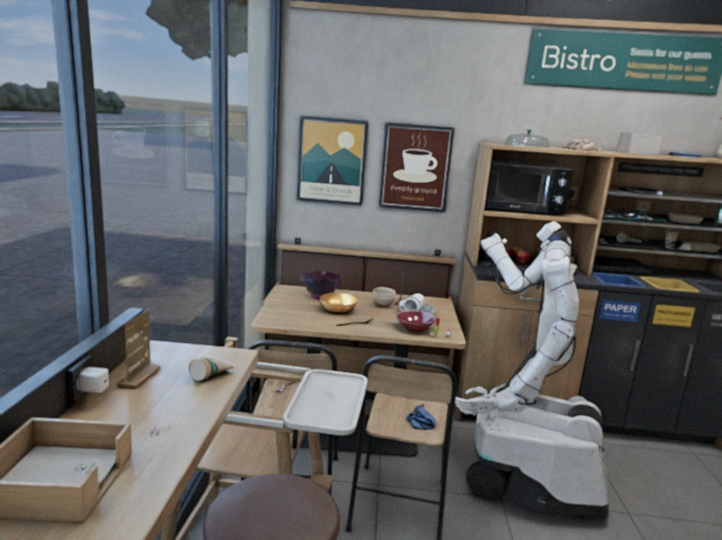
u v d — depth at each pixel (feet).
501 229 11.673
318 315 9.274
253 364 5.120
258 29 10.974
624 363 10.377
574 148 10.617
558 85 10.918
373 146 11.441
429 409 8.381
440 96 11.100
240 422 5.898
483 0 10.542
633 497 9.148
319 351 9.769
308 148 11.493
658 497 9.208
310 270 12.024
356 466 7.711
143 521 3.059
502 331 10.354
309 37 10.954
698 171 11.129
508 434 8.363
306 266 12.015
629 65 10.697
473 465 8.737
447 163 11.381
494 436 8.377
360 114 11.286
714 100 10.835
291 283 12.089
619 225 11.506
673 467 10.073
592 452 8.235
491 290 10.152
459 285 12.135
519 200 10.346
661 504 9.042
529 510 8.618
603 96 10.925
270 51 10.914
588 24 10.531
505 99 11.043
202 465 6.159
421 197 11.624
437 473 9.318
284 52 11.057
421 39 10.840
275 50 10.888
